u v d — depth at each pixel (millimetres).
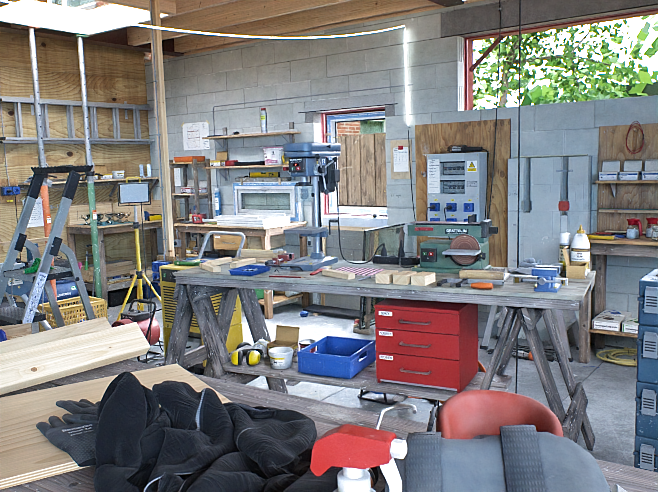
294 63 6340
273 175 6598
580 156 4756
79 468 1148
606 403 3773
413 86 5604
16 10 5558
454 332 3047
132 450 1088
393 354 3200
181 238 6706
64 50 6840
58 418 1291
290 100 6422
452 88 5393
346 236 6209
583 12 4723
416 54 5552
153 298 7251
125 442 1098
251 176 6773
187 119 7329
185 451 1089
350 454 617
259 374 3541
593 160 4799
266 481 957
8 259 3887
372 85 5846
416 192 5686
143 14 5636
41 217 6726
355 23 5882
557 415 2795
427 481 825
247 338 5444
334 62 6060
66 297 6579
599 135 4738
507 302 2808
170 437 1097
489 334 4888
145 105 7510
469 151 5349
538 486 791
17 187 6423
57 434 1193
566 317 4952
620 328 4412
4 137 6238
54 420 1279
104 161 7286
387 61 5727
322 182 3752
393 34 5661
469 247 3228
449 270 3293
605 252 4365
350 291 3139
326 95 6157
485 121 5238
